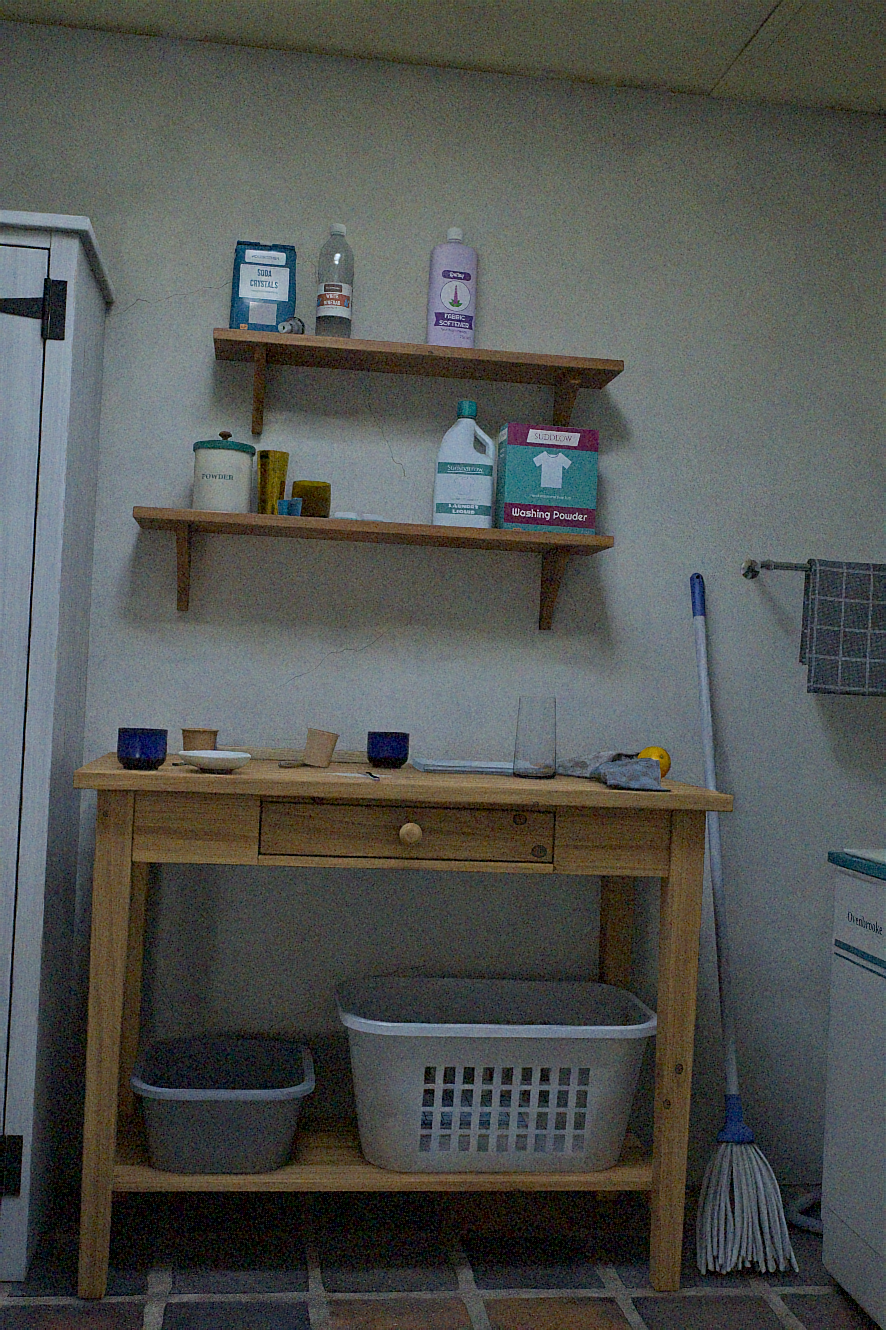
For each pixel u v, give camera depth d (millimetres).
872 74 2820
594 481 2801
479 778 2501
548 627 2875
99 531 2777
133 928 2685
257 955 2810
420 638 2862
